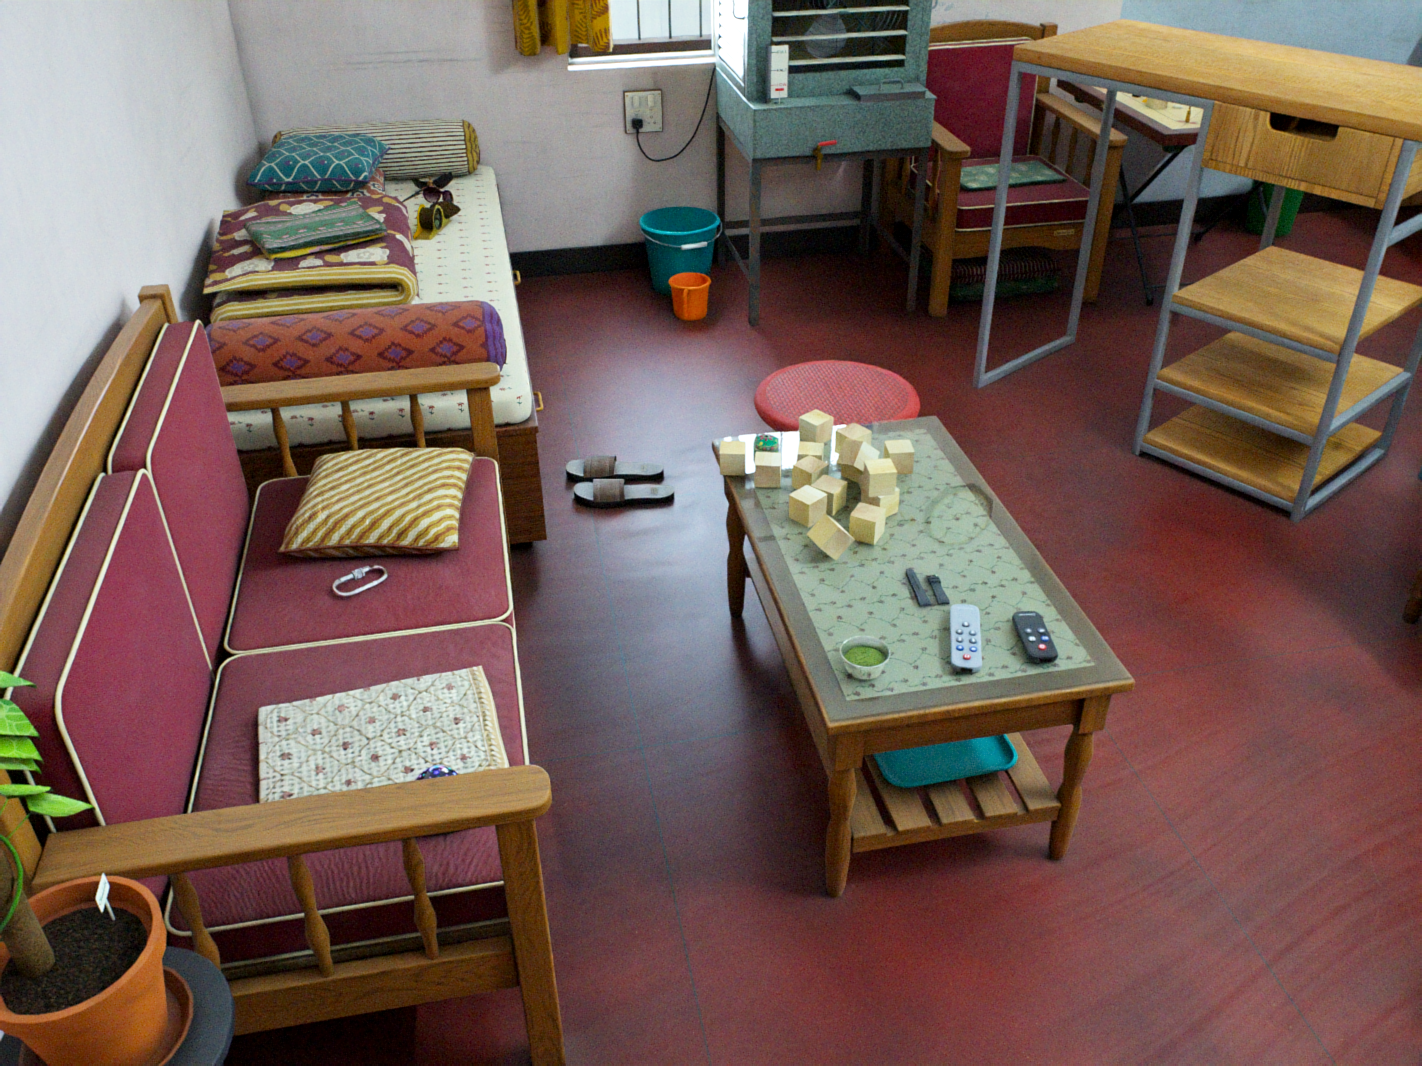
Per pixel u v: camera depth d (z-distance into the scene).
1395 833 2.200
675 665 2.618
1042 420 3.518
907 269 4.505
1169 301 3.090
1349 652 2.628
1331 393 2.862
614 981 1.960
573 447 3.418
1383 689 2.527
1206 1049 1.847
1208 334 3.997
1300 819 2.231
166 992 1.366
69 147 2.145
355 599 2.180
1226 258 4.559
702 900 2.093
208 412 2.218
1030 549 2.203
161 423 1.959
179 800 1.767
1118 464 3.305
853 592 2.100
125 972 1.234
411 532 2.242
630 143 4.293
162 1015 1.304
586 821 2.247
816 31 3.764
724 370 3.816
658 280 4.302
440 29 3.972
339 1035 1.884
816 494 2.263
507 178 4.276
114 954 1.250
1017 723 1.949
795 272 4.493
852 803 1.966
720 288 4.373
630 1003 1.926
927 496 2.358
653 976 1.967
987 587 2.107
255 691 1.979
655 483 3.250
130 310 2.392
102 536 1.678
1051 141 4.342
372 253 2.854
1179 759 2.364
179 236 2.849
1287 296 3.051
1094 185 3.663
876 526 2.193
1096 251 4.118
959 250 4.026
